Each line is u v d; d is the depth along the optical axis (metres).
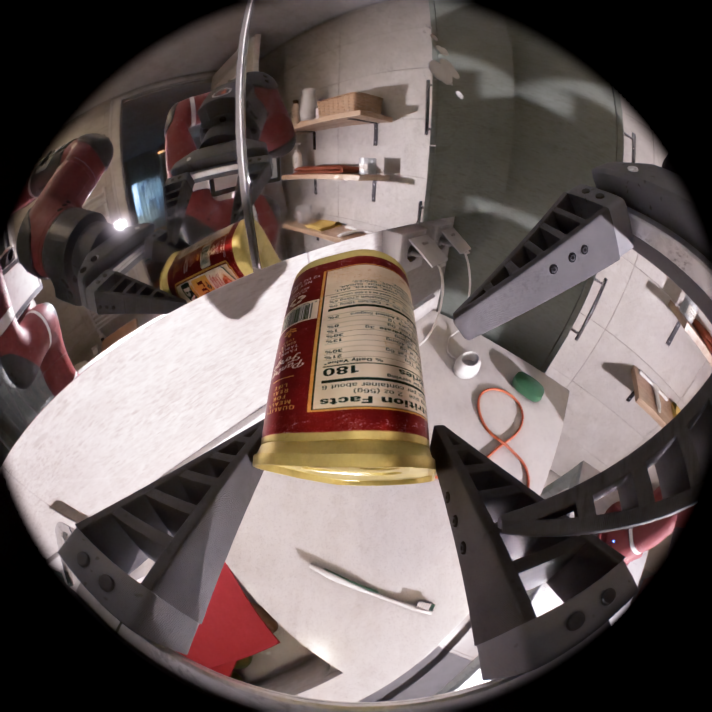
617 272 0.505
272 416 0.069
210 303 0.255
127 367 0.200
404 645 0.161
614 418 0.694
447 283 0.701
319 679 0.116
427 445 0.066
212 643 0.145
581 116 0.160
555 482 0.471
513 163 0.373
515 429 0.426
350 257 0.095
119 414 0.206
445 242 0.480
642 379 0.498
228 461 0.064
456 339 0.625
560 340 0.510
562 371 0.871
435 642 0.159
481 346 0.607
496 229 0.506
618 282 0.517
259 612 0.253
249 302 0.296
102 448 0.191
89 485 0.174
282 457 0.058
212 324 0.270
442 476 0.073
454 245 0.449
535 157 0.324
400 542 0.292
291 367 0.075
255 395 0.386
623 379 0.618
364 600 0.225
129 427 0.223
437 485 0.358
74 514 0.140
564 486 0.431
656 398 0.410
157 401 0.249
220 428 0.357
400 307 0.084
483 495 0.051
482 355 0.583
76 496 0.149
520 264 0.077
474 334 0.086
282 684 0.107
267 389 0.401
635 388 0.491
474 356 0.546
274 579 0.241
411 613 0.204
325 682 0.103
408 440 0.060
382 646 0.163
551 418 0.436
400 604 0.213
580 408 0.846
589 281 0.383
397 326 0.078
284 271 0.312
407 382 0.069
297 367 0.074
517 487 0.051
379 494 0.351
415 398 0.069
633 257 0.419
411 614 0.203
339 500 0.343
